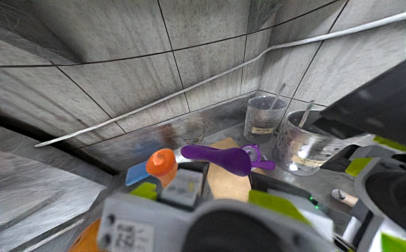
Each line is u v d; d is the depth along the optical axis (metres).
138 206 0.058
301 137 0.226
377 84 0.055
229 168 0.108
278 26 0.322
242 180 0.299
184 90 0.325
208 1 0.249
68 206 0.348
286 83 0.346
